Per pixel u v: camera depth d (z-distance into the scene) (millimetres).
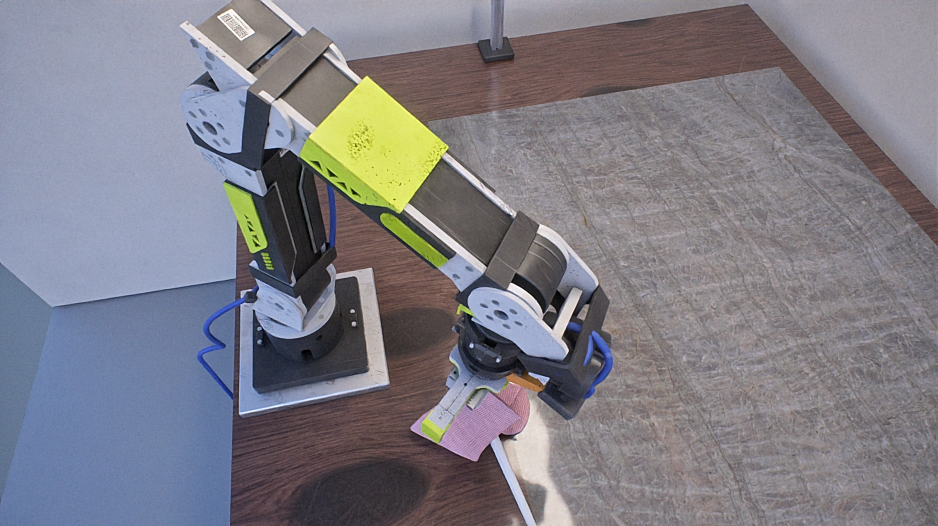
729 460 673
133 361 1666
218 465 1489
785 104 1035
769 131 995
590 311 440
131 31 1142
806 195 909
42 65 1165
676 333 771
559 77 1093
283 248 526
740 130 998
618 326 778
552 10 1271
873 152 962
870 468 666
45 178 1385
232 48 357
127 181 1435
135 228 1567
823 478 660
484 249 404
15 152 1314
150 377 1636
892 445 681
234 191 467
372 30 1230
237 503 654
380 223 401
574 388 461
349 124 378
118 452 1514
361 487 662
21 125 1263
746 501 647
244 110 372
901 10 958
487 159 968
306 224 557
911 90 962
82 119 1277
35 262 1603
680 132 998
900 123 991
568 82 1084
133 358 1671
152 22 1135
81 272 1668
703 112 1027
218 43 353
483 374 523
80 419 1568
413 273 835
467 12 1237
